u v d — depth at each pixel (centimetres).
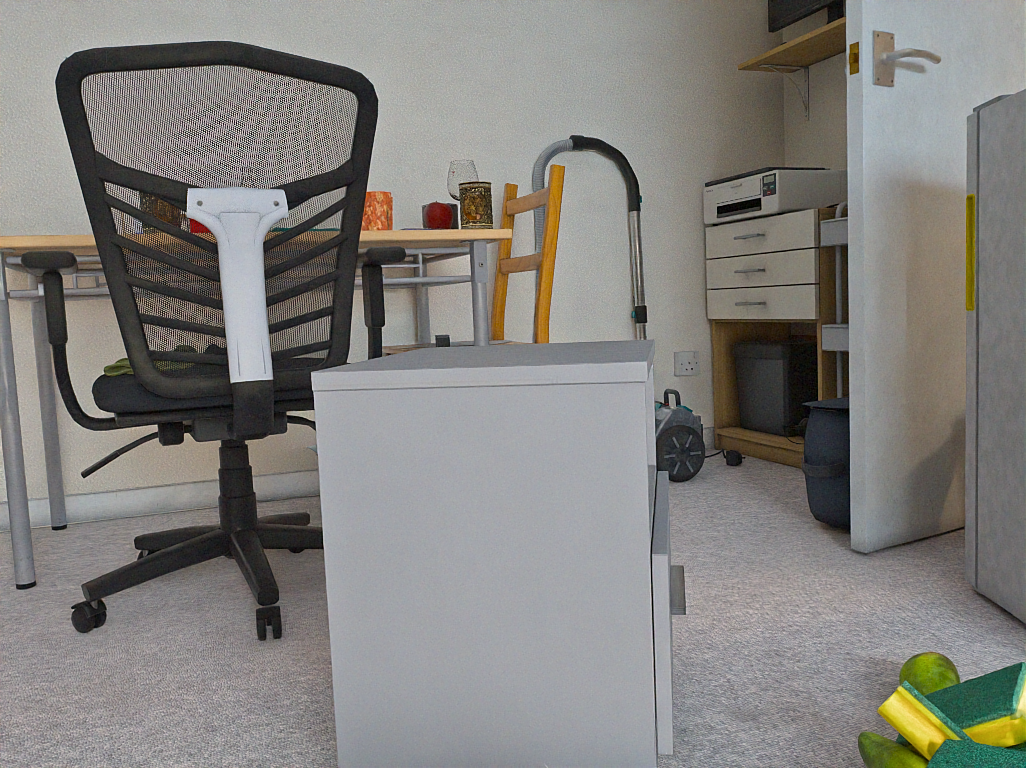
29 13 238.5
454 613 93.9
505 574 92.5
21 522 187.8
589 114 297.9
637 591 90.3
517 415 90.6
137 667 144.0
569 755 93.3
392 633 95.4
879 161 179.9
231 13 256.2
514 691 93.7
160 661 146.4
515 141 289.4
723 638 145.1
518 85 288.4
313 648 148.8
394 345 268.4
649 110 305.6
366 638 96.0
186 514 253.8
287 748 115.0
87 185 142.4
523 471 91.1
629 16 300.4
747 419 312.9
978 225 153.4
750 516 223.2
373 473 94.0
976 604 155.3
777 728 114.5
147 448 256.8
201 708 127.8
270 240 153.7
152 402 151.1
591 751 92.8
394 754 96.8
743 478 269.1
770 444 290.3
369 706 96.7
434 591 94.1
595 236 301.9
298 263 157.0
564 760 93.5
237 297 149.2
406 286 271.3
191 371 160.0
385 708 96.4
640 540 89.7
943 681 114.8
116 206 144.4
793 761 106.3
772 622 151.2
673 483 266.4
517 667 93.3
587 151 298.6
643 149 305.9
